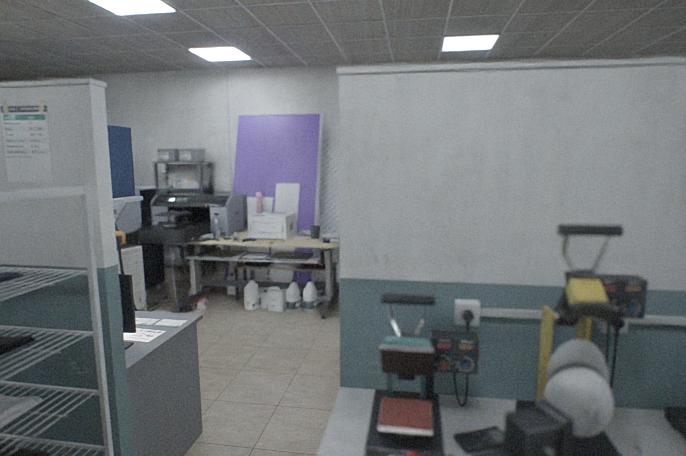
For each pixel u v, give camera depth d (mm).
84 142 1642
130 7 3722
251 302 4808
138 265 4455
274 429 2656
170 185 6232
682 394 1431
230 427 2675
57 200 1696
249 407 2897
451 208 1464
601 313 1102
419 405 1271
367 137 1474
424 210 1479
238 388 3143
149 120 6520
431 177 1460
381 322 1559
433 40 4821
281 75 6116
